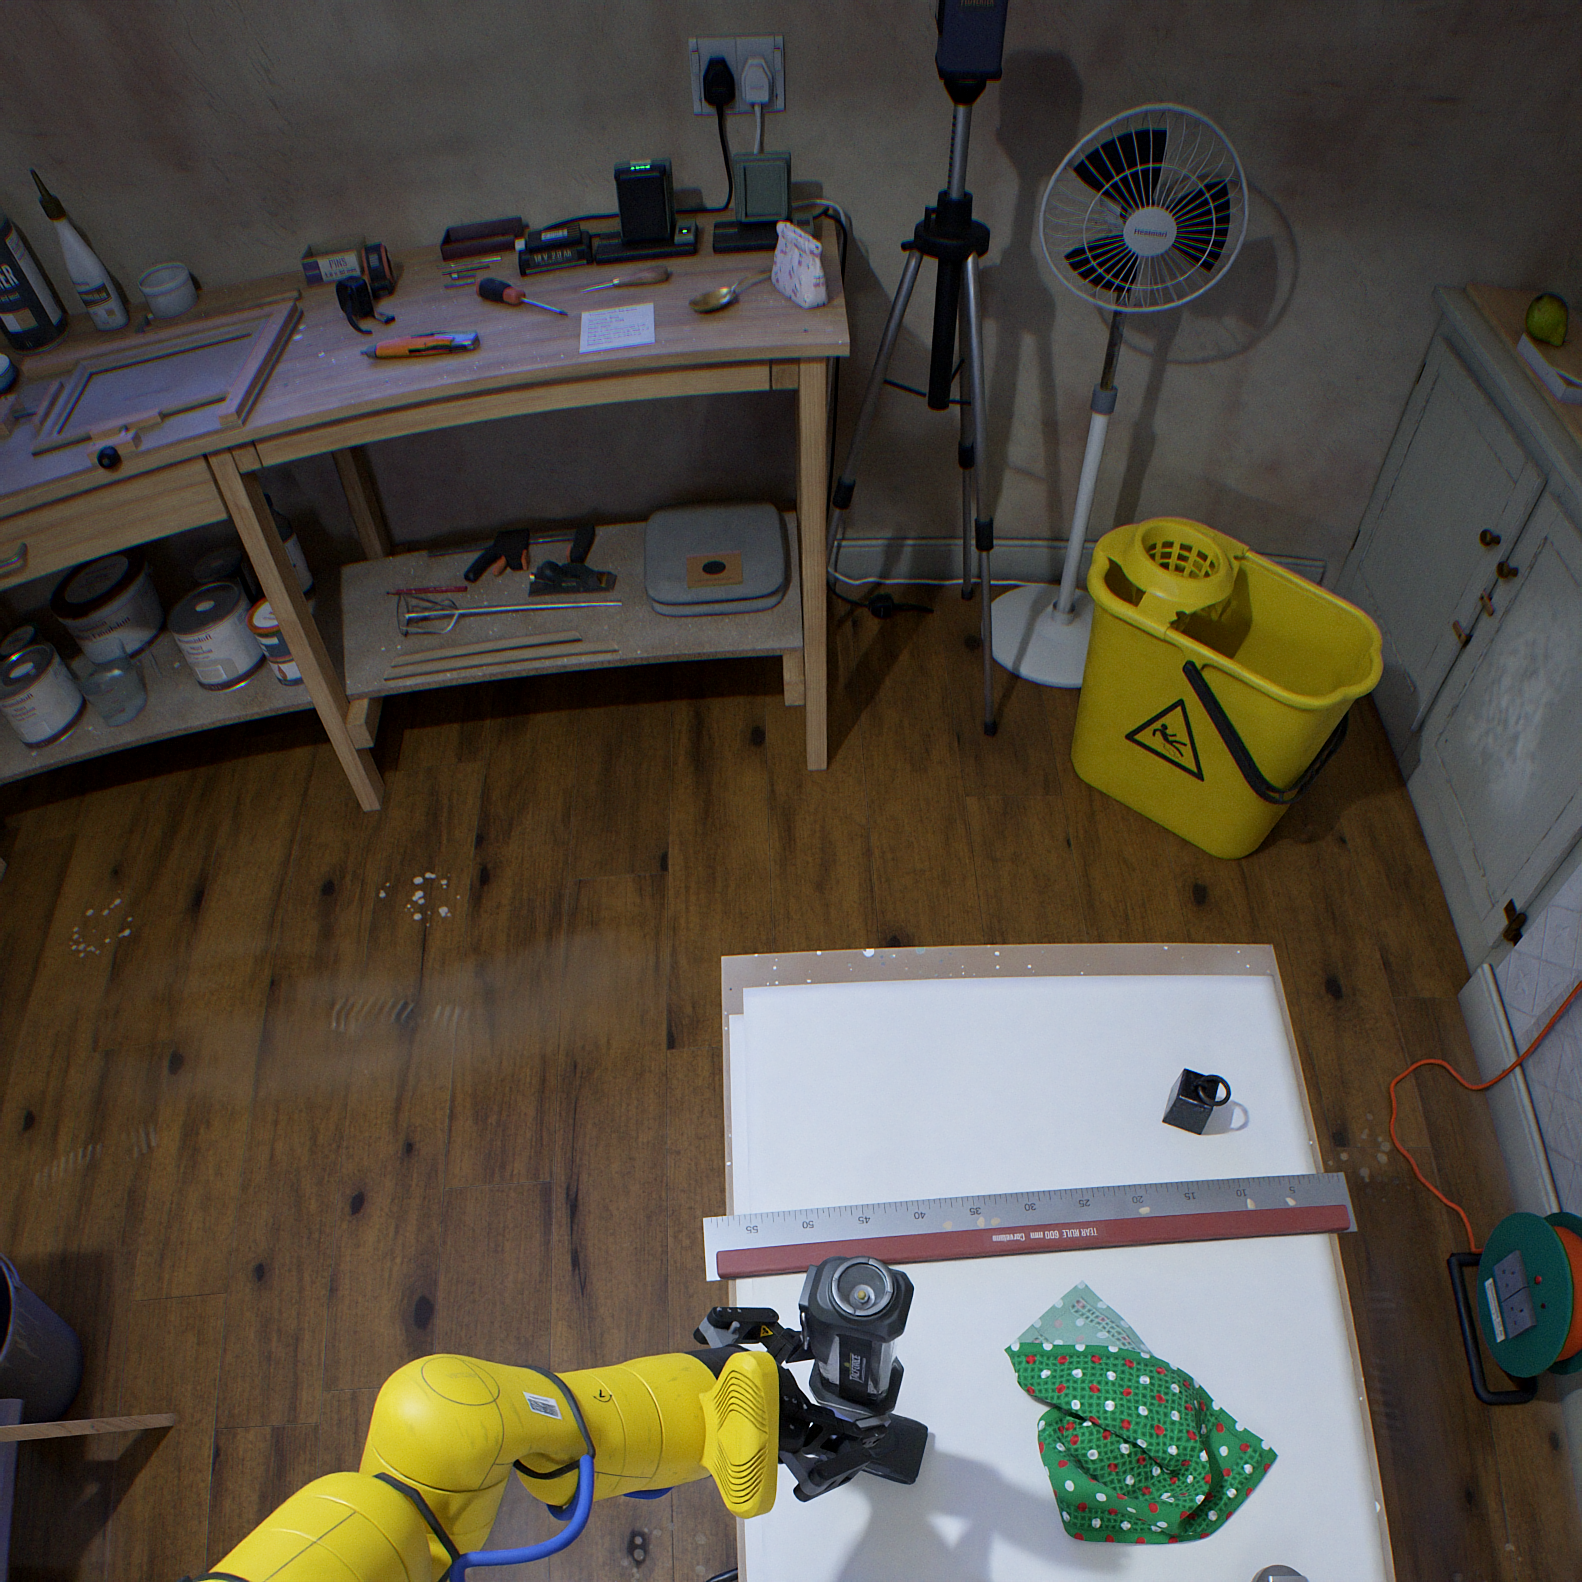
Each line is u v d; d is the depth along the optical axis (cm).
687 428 183.9
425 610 188.2
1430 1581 168.4
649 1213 181.9
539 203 134.4
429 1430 49.4
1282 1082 106.2
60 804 206.9
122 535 132.6
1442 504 171.1
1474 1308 180.1
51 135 119.4
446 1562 52.4
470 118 121.5
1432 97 124.2
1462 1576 168.6
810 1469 70.8
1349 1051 192.2
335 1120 185.9
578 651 183.2
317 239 133.2
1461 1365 177.5
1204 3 115.6
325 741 209.2
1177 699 175.7
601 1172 183.7
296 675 180.4
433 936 195.8
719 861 200.3
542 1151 184.6
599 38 115.2
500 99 119.9
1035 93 123.8
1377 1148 187.3
